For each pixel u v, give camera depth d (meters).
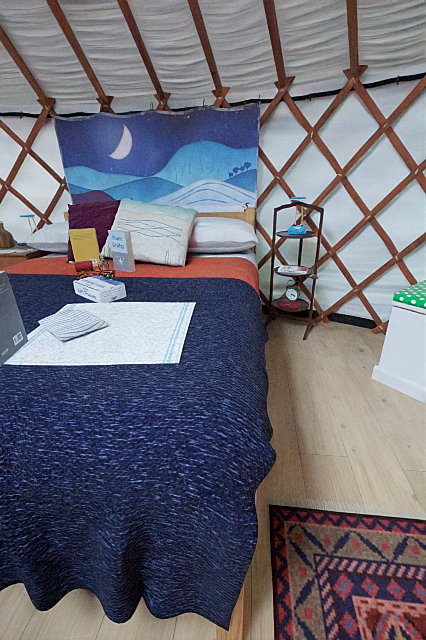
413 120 1.697
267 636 0.736
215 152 2.078
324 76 1.805
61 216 2.471
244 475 0.540
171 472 0.522
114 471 0.534
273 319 2.426
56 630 0.756
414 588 0.810
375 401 1.509
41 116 2.145
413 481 1.103
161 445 0.534
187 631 0.748
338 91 1.803
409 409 1.450
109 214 1.770
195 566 0.602
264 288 2.514
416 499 1.041
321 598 0.796
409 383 1.525
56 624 0.767
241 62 1.781
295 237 1.881
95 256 1.638
